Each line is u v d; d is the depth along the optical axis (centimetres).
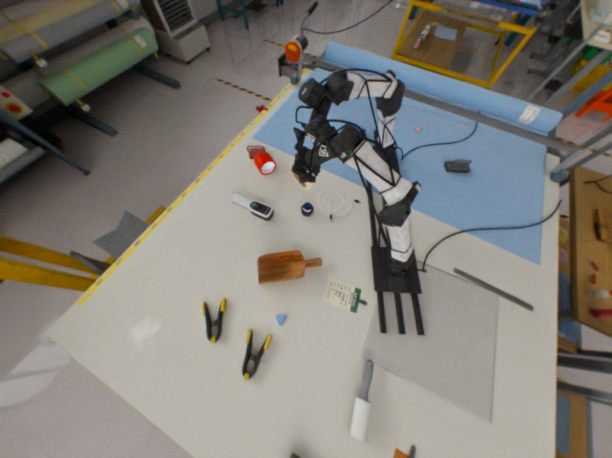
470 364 78.5
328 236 99.2
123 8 206.4
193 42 288.7
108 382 73.1
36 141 187.7
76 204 197.9
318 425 69.8
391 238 71.9
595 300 112.7
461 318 85.2
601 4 201.7
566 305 143.5
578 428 123.8
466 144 127.8
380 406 72.5
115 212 195.5
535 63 326.8
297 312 84.6
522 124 136.8
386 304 86.7
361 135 55.5
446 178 116.1
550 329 84.6
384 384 75.2
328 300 86.8
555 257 98.0
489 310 86.9
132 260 91.6
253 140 124.2
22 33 170.5
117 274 88.9
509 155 124.9
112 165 218.7
